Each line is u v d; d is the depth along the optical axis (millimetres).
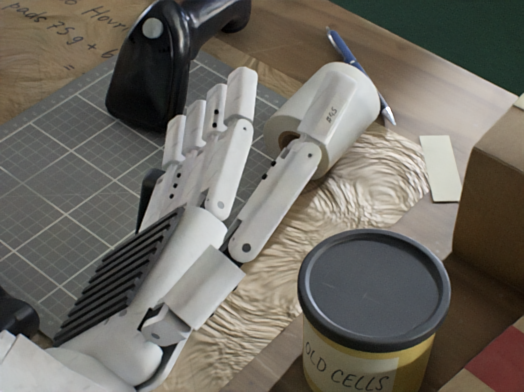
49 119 920
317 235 836
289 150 461
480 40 1684
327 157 841
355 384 696
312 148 452
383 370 684
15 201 852
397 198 865
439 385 741
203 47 998
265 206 450
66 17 1027
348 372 690
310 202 861
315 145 452
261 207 450
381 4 1780
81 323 501
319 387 722
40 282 794
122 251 529
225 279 448
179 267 485
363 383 694
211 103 566
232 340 764
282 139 860
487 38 1673
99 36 1007
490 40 1671
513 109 783
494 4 1630
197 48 931
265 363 751
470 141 915
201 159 547
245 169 882
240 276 450
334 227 842
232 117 543
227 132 535
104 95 944
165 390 733
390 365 681
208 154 546
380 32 1020
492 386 670
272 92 950
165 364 467
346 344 664
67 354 465
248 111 544
